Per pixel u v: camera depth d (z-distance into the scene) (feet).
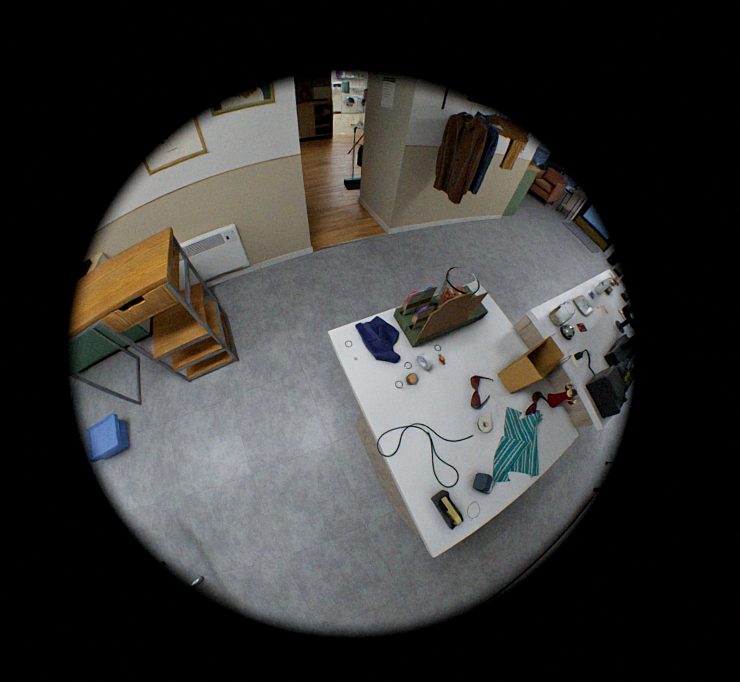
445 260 7.765
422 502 2.428
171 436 4.754
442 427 2.840
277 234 6.420
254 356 5.816
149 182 3.411
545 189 10.650
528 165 7.323
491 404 2.990
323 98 11.025
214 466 4.561
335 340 3.341
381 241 8.030
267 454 4.782
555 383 3.078
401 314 3.476
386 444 2.732
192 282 6.105
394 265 7.478
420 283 7.168
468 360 3.285
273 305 6.555
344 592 3.523
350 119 17.949
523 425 2.844
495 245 8.509
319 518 4.246
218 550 3.724
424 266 7.542
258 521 4.123
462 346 3.387
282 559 3.792
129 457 4.365
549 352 2.837
